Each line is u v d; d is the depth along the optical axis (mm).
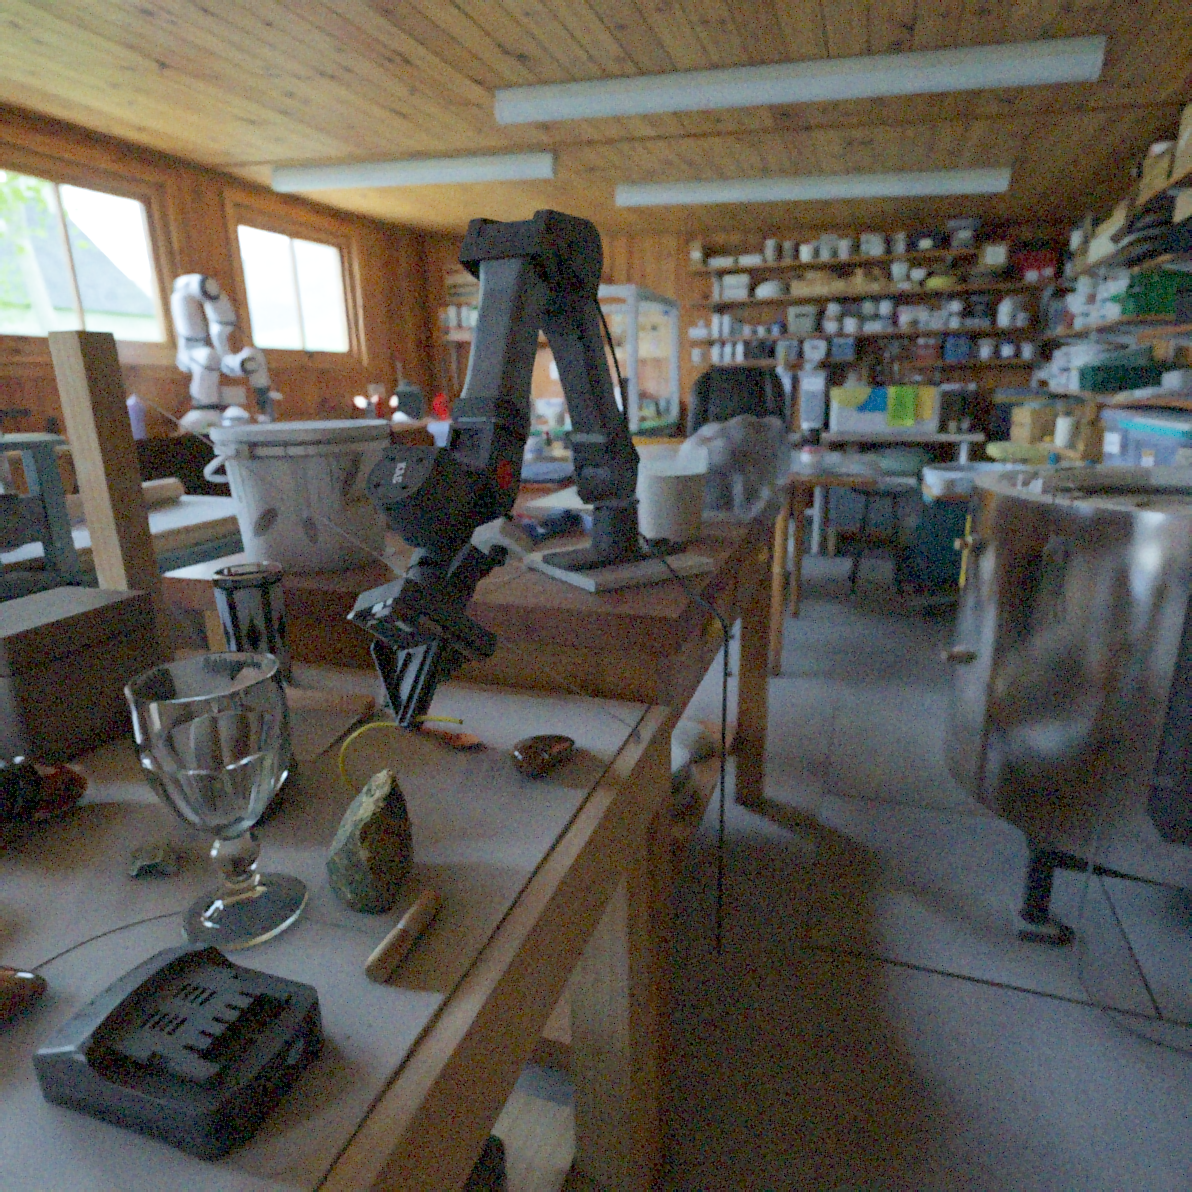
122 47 2311
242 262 4071
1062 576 1361
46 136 3064
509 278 695
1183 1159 1075
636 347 3593
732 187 3652
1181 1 1827
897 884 1662
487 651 629
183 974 393
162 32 2194
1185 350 3023
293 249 4454
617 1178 876
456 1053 389
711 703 2626
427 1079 373
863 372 4784
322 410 4707
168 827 588
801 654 3075
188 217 3711
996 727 1542
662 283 5123
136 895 510
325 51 2291
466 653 628
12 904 504
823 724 2449
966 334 4621
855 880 1678
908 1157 1085
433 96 2647
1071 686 1381
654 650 807
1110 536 1286
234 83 2585
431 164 3463
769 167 3417
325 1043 392
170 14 2076
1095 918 1546
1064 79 2079
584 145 3129
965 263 4526
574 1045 843
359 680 877
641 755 694
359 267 4922
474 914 485
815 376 4545
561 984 532
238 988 383
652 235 5063
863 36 2071
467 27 2096
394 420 4478
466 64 2355
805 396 4599
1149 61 2170
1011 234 4414
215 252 3875
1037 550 1403
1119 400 2925
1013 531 1454
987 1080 1201
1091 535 1310
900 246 4451
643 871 818
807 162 3316
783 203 4127
